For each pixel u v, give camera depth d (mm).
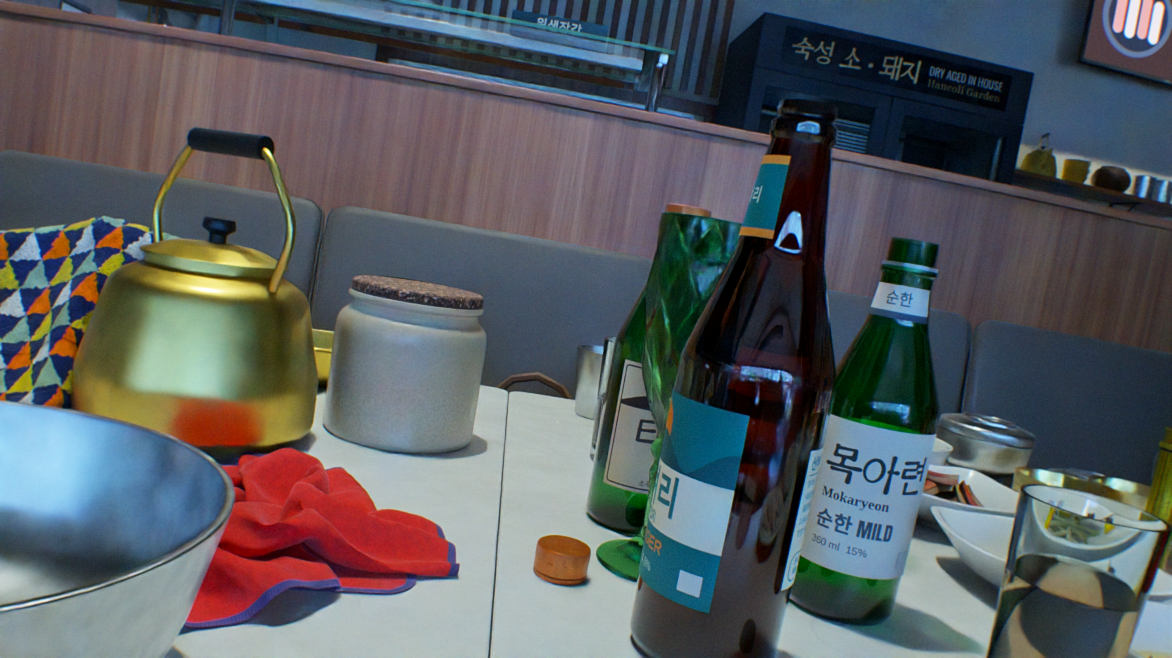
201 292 533
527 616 403
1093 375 1523
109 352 526
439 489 570
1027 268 1511
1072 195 4165
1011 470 903
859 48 3357
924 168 1468
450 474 608
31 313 601
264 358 553
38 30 1346
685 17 3927
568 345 1440
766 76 3350
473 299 662
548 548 450
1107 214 1501
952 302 1511
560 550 450
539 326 1436
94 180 1370
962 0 3997
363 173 1413
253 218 1392
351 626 362
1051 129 4112
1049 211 1499
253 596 351
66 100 1364
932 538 658
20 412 330
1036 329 1521
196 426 529
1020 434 901
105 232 624
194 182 1389
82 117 1370
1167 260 1527
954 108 3416
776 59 3343
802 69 3355
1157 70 3870
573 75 2047
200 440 531
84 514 327
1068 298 1524
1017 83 3418
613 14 3875
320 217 1413
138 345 522
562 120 1423
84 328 582
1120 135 4139
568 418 873
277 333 563
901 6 3983
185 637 327
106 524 325
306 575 373
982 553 522
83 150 1377
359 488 514
